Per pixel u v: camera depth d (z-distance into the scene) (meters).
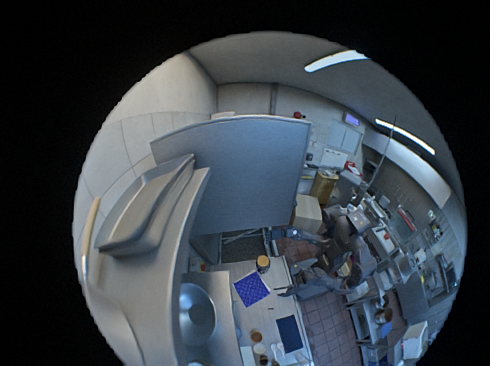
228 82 0.679
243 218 0.581
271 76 0.597
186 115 0.407
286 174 0.434
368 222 0.459
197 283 0.392
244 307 0.734
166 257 0.117
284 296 0.752
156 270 0.102
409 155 0.714
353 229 0.524
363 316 1.133
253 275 0.900
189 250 0.632
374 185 2.270
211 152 0.302
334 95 0.800
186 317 0.294
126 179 0.152
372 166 2.202
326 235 0.915
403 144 0.946
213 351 0.232
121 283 0.067
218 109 1.056
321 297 1.550
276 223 0.666
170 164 0.233
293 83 0.757
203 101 0.557
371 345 0.654
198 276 0.411
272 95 0.988
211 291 0.382
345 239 0.601
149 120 0.143
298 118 1.368
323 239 0.920
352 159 2.144
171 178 0.147
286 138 0.317
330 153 2.007
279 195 0.513
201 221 0.529
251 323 0.662
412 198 1.230
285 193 0.510
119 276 0.071
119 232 0.104
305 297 1.234
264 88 0.900
